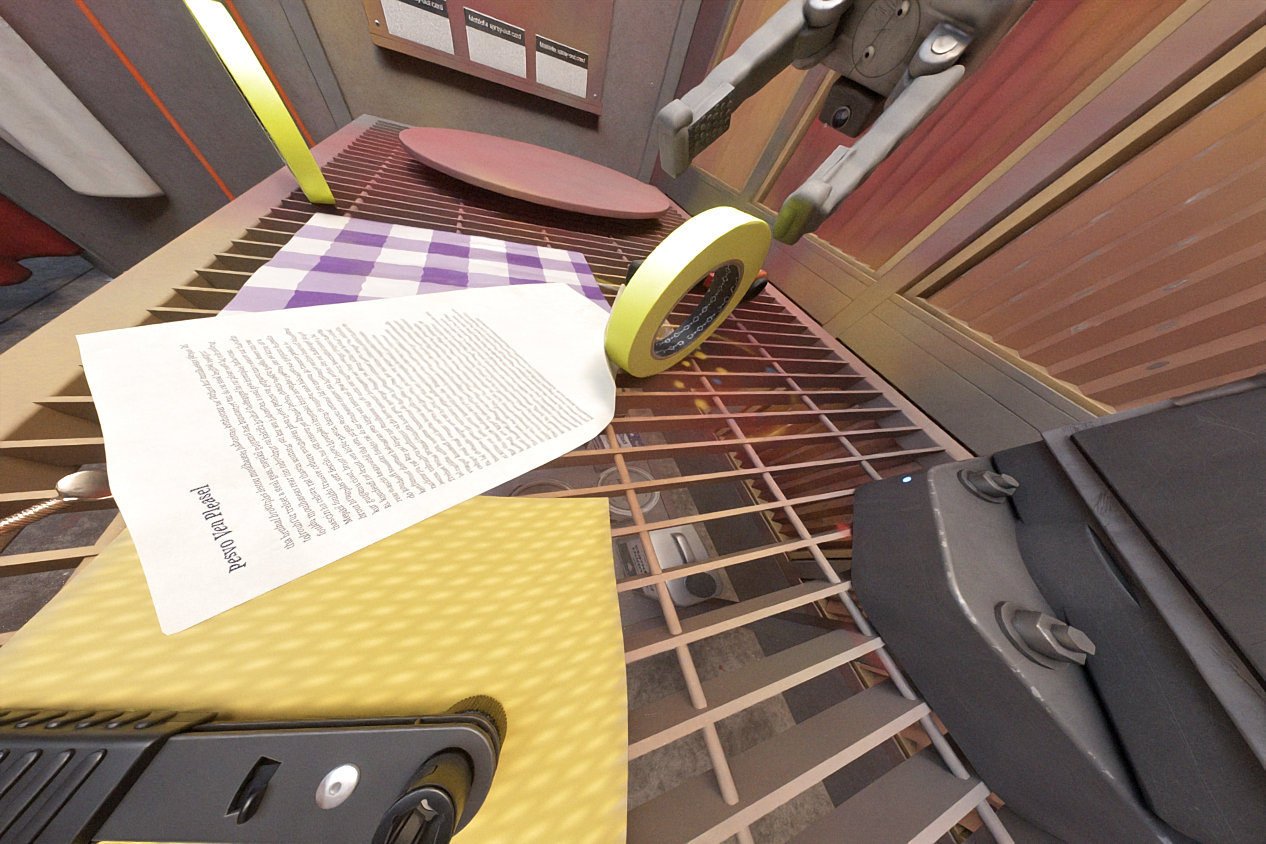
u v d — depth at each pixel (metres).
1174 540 0.100
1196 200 0.263
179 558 0.100
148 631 0.088
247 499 0.115
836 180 0.140
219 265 0.205
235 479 0.118
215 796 0.063
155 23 0.686
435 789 0.059
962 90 0.394
